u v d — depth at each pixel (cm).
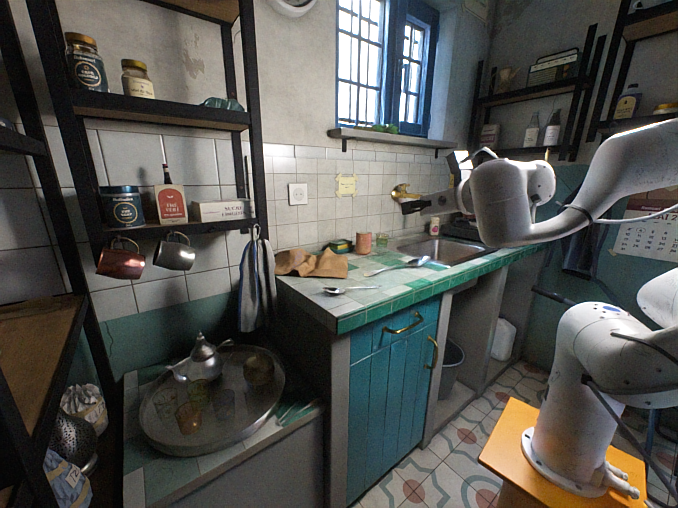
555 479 46.5
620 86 127.4
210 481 62.3
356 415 86.4
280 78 97.6
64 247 69.1
